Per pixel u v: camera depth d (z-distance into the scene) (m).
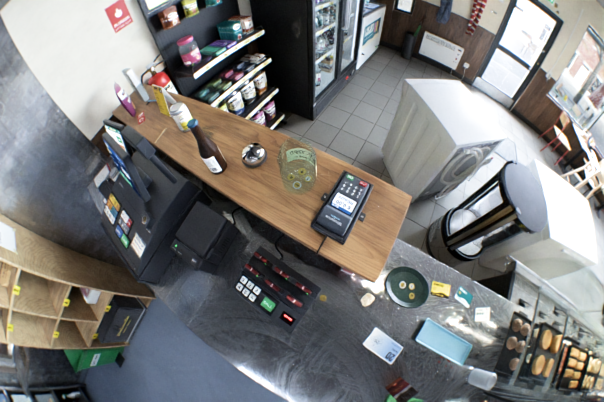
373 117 2.278
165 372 1.174
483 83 2.560
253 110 1.685
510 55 1.828
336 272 0.701
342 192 0.555
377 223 0.554
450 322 0.590
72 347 0.629
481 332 0.551
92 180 0.926
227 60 1.482
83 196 0.901
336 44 1.752
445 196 1.820
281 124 2.251
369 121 2.248
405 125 1.469
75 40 0.432
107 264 1.211
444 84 1.268
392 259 0.711
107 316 0.983
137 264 0.575
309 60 1.564
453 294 0.635
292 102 2.120
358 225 0.553
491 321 0.563
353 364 0.560
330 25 1.603
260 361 0.571
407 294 0.650
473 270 1.492
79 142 0.757
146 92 0.919
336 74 2.134
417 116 1.287
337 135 2.158
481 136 1.036
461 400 0.434
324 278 0.693
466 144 1.008
